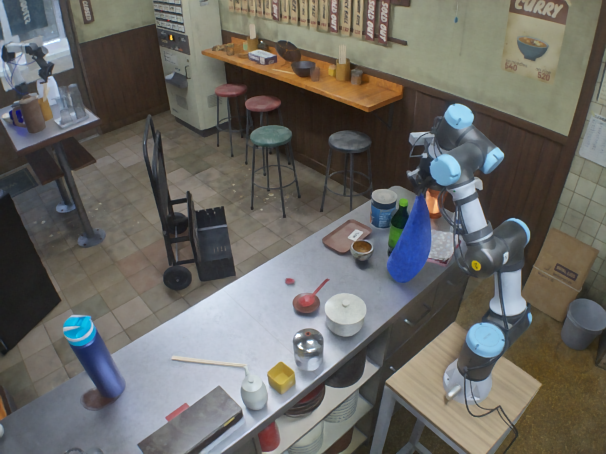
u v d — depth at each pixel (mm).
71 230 3129
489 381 1023
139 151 4108
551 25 1822
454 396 1010
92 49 3966
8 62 2590
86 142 4332
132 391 1033
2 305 2124
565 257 2229
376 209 1502
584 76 1817
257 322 1217
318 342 1056
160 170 2519
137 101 4589
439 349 1180
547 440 1791
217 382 1061
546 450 1752
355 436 1785
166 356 1122
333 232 1515
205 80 3967
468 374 988
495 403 1034
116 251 2931
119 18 4005
